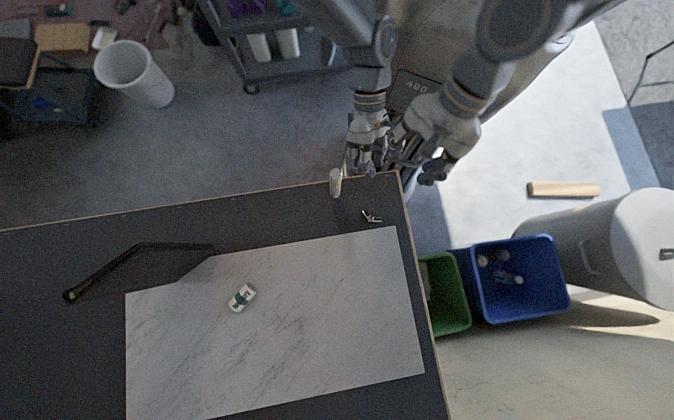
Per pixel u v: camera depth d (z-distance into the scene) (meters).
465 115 0.290
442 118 0.306
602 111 1.706
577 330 1.028
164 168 1.508
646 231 0.921
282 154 1.555
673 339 0.854
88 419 0.537
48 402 0.539
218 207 0.633
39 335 0.563
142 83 1.351
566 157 1.630
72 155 1.500
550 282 1.179
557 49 0.428
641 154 1.656
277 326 0.583
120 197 1.465
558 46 0.427
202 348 0.568
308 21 1.149
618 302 1.234
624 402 0.627
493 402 0.704
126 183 1.482
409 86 0.542
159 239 0.613
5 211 1.424
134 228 0.615
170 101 1.578
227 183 1.506
